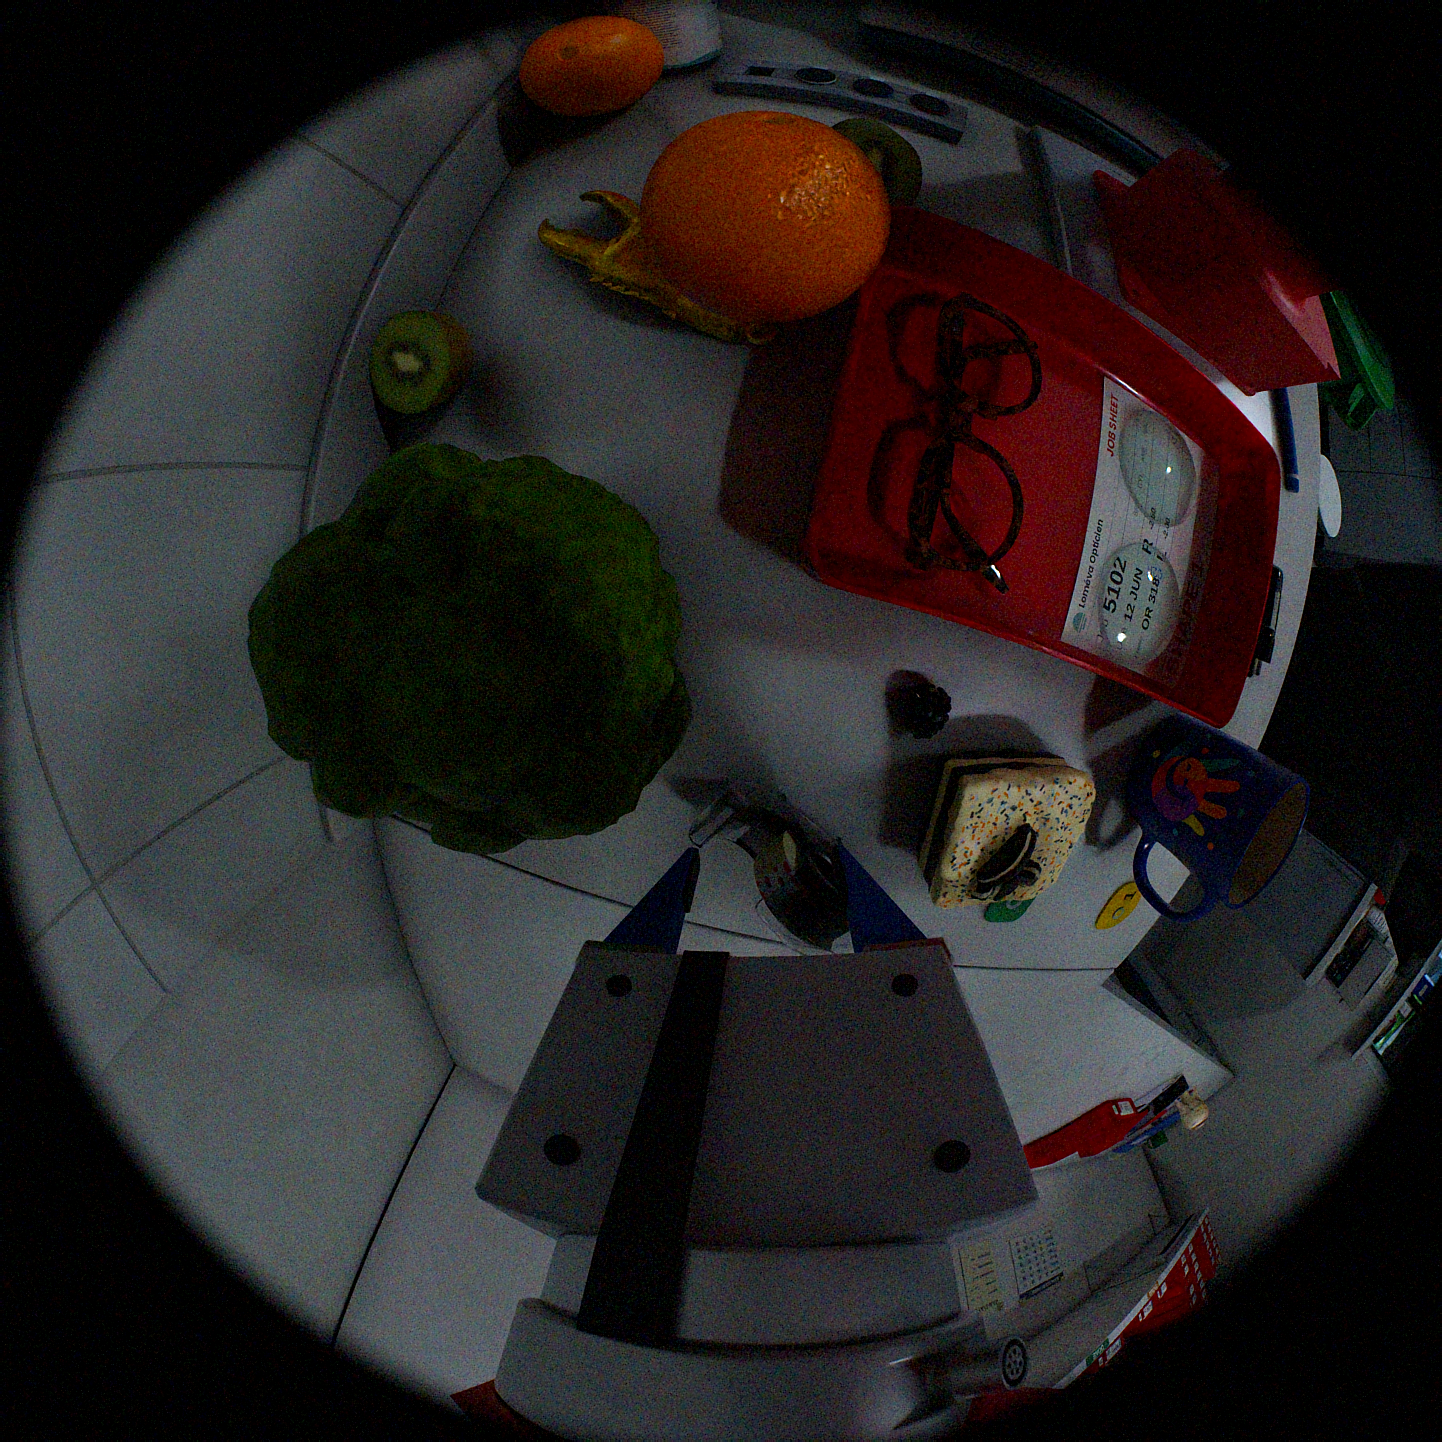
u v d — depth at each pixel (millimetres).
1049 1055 334
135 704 60
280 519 116
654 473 169
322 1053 175
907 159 72
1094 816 218
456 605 74
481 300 132
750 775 218
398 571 72
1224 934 1203
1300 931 591
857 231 66
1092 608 168
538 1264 219
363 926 246
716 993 84
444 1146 300
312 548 64
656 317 141
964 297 106
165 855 76
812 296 90
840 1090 61
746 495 171
